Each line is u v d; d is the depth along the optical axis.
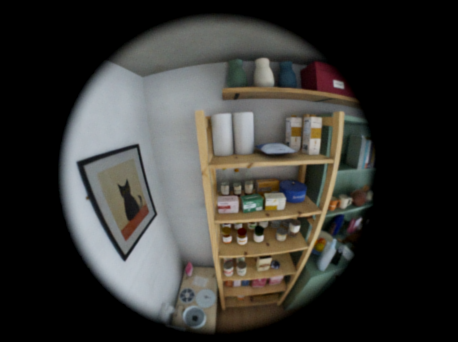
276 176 0.947
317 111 0.764
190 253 1.288
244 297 1.180
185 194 1.036
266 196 0.717
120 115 0.585
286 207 0.716
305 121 0.617
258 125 0.832
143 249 0.710
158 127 0.866
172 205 1.081
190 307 0.843
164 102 0.806
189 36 0.418
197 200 1.049
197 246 1.240
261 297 1.053
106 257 0.429
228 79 0.651
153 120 0.850
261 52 0.575
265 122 0.822
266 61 0.585
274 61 0.671
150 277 0.712
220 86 0.760
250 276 0.885
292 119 0.680
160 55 0.530
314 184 0.793
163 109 0.822
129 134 0.670
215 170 0.928
